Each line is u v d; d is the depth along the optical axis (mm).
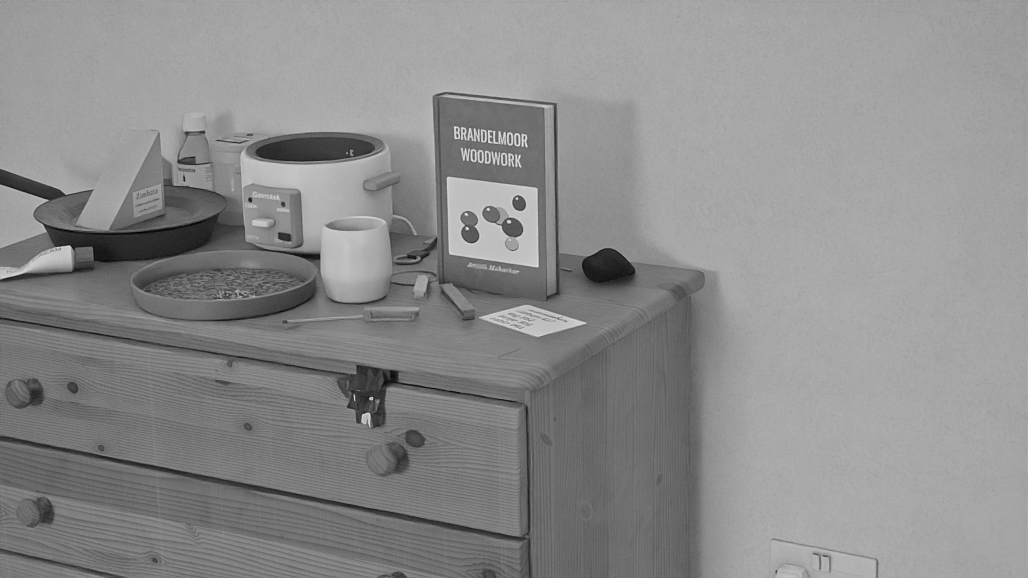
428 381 2479
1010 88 2528
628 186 2819
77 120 3272
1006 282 2591
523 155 2598
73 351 2700
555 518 2508
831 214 2684
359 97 2999
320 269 2790
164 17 3137
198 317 2579
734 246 2763
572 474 2533
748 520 2855
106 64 3215
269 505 2611
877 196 2647
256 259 2779
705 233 2780
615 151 2816
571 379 2500
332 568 2589
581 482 2557
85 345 2688
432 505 2494
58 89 3275
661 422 2738
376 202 2841
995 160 2559
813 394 2760
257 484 2612
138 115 3208
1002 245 2582
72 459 2748
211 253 2778
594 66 2800
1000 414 2638
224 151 2973
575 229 2877
